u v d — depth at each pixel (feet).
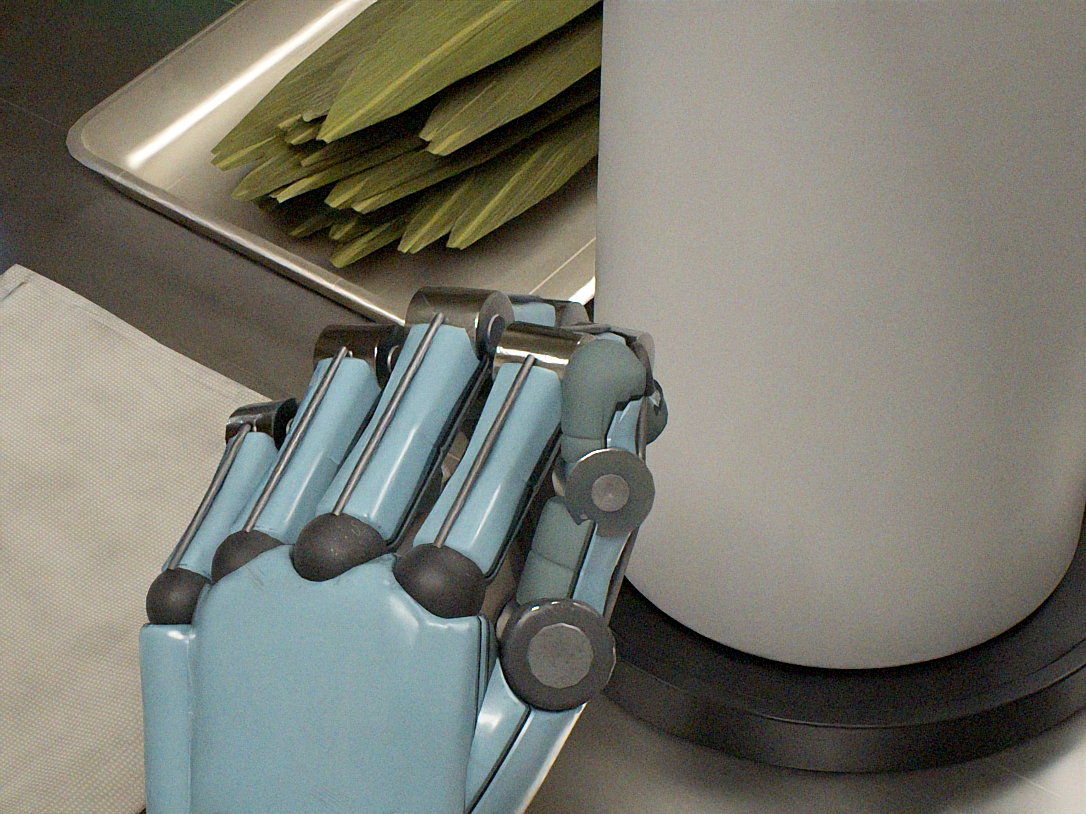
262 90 3.490
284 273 3.234
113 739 2.749
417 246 3.178
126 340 3.166
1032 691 2.672
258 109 3.341
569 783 2.718
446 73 3.252
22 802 2.708
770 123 2.355
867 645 2.699
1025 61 2.283
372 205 3.193
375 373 2.190
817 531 2.614
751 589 2.688
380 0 3.482
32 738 2.780
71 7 3.640
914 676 2.718
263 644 2.073
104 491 3.010
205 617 2.106
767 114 2.351
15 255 3.308
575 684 2.052
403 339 2.215
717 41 2.340
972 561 2.648
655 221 2.514
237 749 2.084
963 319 2.448
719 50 2.344
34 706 2.807
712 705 2.690
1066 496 2.683
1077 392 2.586
